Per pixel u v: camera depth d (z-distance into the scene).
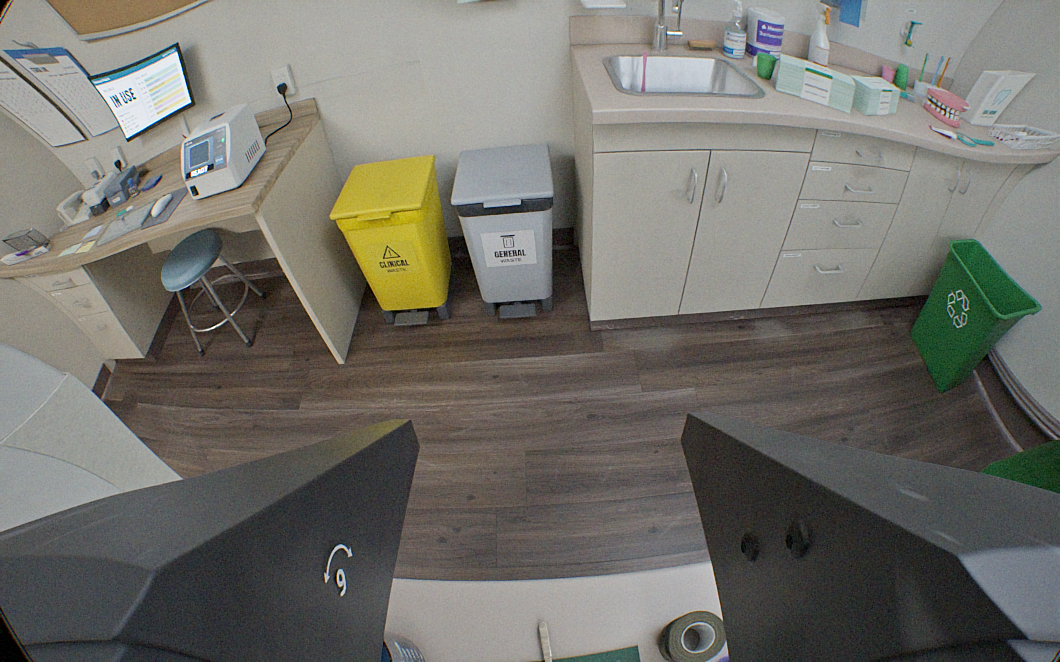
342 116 1.530
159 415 1.542
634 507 1.274
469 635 0.374
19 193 1.229
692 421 0.108
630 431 1.439
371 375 1.646
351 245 1.488
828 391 1.460
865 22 1.187
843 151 1.099
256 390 1.623
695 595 0.385
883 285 1.516
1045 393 1.050
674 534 1.208
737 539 0.077
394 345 1.734
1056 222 0.997
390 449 0.096
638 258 1.395
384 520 0.088
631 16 1.298
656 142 1.105
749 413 1.442
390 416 1.528
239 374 1.679
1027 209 1.070
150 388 1.640
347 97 1.476
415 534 1.254
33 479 0.131
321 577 0.058
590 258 1.421
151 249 1.716
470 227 1.457
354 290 1.835
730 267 1.434
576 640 0.367
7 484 0.124
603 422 1.468
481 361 1.660
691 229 1.316
